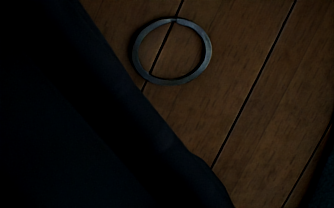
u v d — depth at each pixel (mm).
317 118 266
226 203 56
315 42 251
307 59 253
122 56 237
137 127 50
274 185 277
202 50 243
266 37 245
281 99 259
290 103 260
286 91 258
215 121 257
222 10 237
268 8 240
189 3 233
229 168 268
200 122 256
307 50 251
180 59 242
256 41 245
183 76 244
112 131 50
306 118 265
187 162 53
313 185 279
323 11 246
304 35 248
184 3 233
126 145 51
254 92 255
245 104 256
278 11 242
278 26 244
